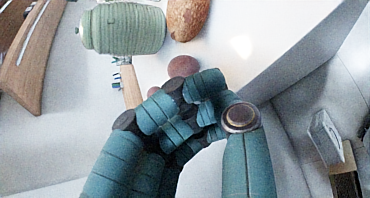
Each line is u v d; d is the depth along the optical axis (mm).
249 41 164
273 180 65
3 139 324
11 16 396
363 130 389
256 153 75
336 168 395
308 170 737
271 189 59
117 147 83
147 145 122
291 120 843
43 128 481
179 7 170
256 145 80
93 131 630
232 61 196
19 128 398
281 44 129
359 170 425
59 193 219
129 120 99
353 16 121
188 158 152
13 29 440
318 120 529
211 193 423
